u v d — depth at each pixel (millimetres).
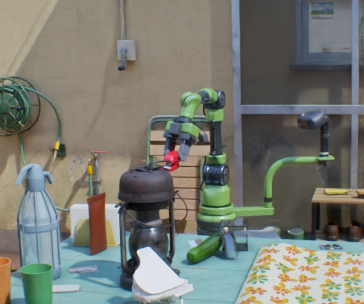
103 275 1846
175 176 4032
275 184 3981
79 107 4278
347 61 3855
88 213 2113
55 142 4358
